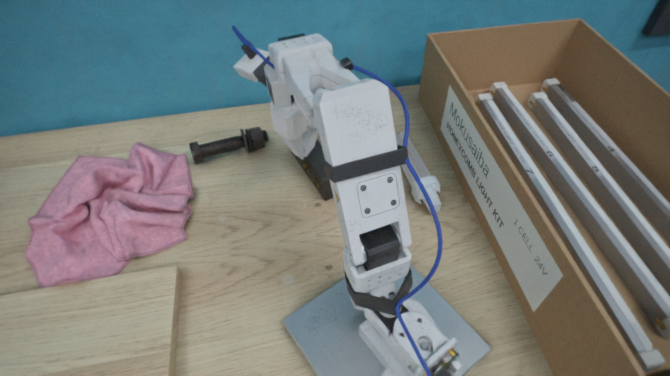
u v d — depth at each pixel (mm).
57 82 610
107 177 534
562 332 377
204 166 599
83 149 625
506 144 589
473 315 445
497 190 464
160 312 431
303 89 328
